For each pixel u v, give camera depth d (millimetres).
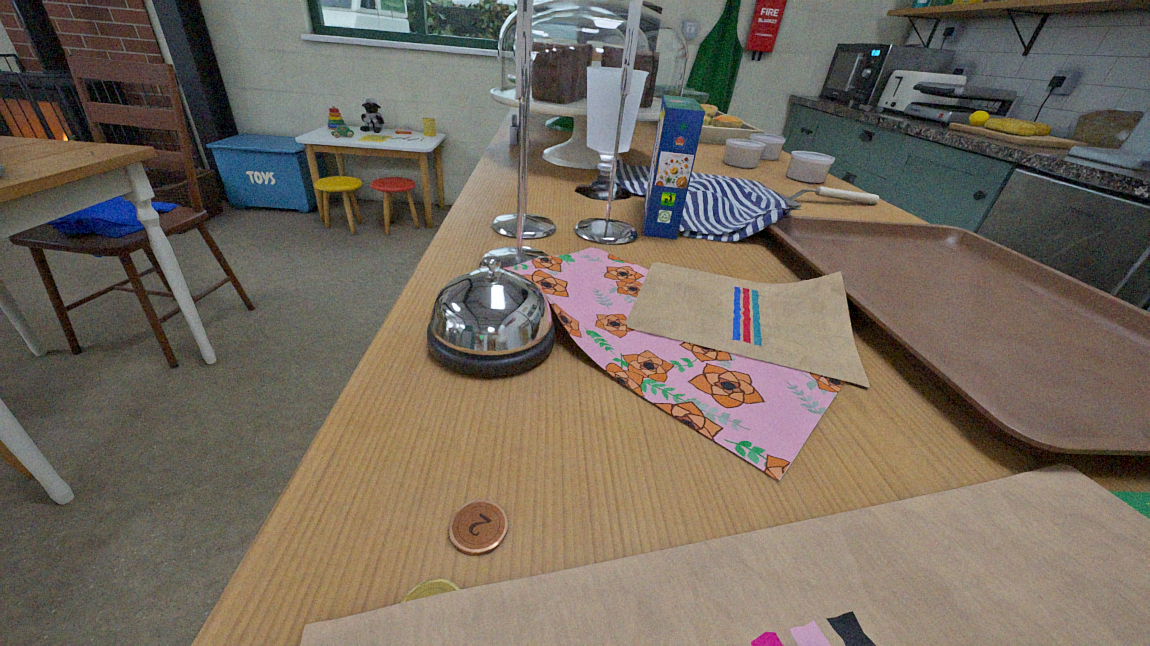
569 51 636
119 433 1352
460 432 235
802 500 215
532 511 199
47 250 2276
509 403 257
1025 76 2085
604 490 212
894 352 334
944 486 229
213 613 157
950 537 202
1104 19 1797
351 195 2764
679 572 179
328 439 225
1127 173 1245
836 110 2452
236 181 2833
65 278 2065
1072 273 1357
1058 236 1399
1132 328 375
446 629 154
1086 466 249
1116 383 314
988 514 214
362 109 2959
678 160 452
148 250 1806
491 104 2959
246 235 2606
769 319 357
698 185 599
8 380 1500
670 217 483
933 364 285
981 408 253
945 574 188
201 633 152
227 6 2648
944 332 357
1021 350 342
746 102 2983
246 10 2660
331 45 2763
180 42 2565
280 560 173
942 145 1829
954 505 217
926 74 2179
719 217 553
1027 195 1495
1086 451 230
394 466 214
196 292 2048
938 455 247
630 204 593
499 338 263
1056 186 1411
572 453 229
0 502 1142
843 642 163
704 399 270
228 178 2822
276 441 1370
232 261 2325
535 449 230
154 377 1564
